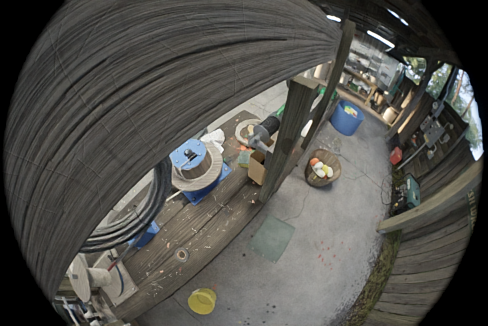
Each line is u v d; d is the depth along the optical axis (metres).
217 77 0.095
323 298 0.796
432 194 0.582
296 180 1.632
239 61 0.099
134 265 0.456
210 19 0.054
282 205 1.464
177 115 0.089
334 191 1.524
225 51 0.082
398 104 2.498
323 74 3.412
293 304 0.815
